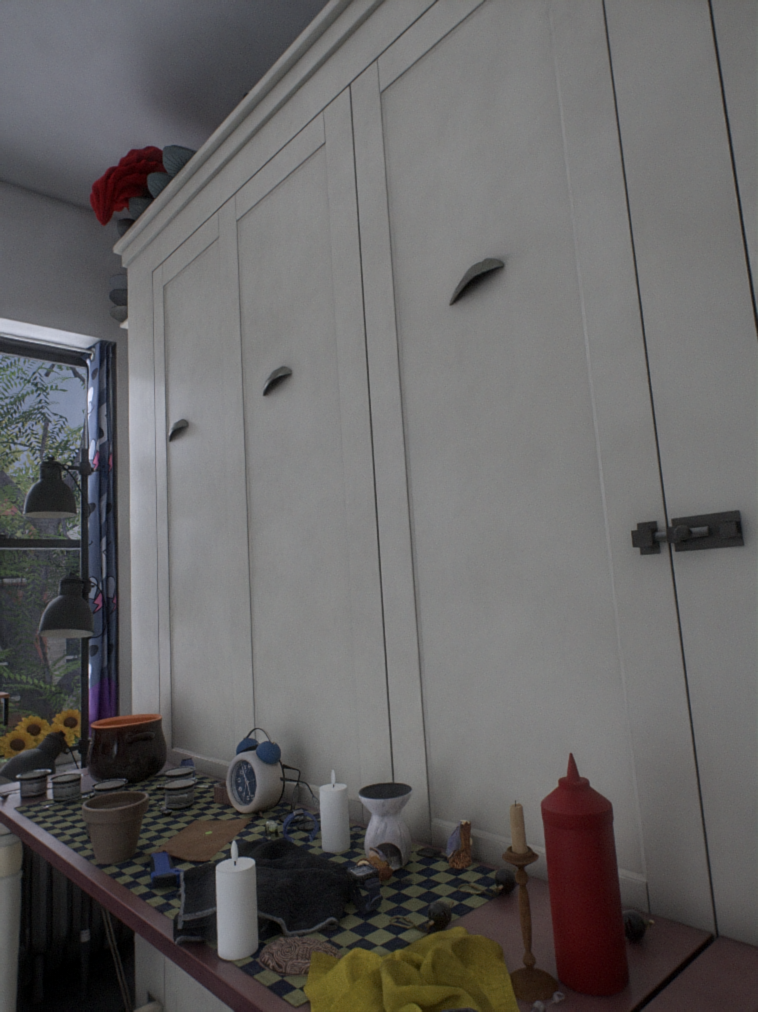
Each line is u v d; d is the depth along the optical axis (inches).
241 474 67.76
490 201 45.43
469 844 42.55
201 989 68.98
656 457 35.71
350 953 30.28
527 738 41.26
